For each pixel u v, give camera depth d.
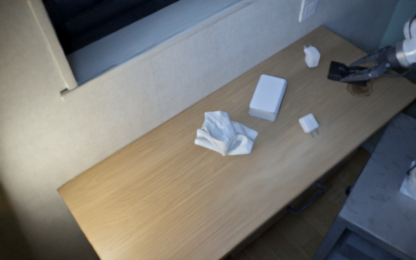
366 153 1.901
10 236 0.995
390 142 1.230
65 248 1.202
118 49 0.878
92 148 0.983
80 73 0.835
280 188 0.974
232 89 1.177
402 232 1.054
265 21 1.120
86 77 0.828
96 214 0.943
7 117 0.759
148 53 0.880
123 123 0.999
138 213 0.942
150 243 0.897
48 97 0.793
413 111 1.904
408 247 1.030
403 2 1.647
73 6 0.859
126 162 1.030
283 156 1.030
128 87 0.926
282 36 1.234
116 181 0.996
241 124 1.089
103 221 0.932
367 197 1.118
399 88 1.165
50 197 0.999
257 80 1.197
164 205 0.953
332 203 1.746
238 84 1.189
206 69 1.083
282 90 1.119
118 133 1.012
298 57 1.254
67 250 1.217
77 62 0.856
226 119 1.039
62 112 0.843
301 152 1.037
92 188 0.986
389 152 1.208
